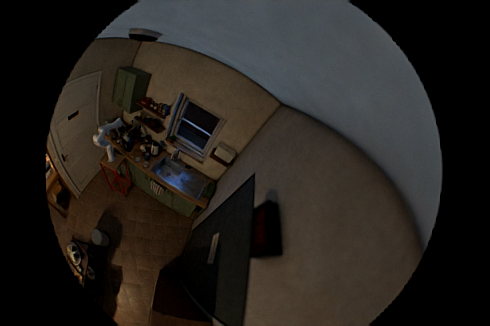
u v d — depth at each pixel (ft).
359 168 0.686
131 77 2.164
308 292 0.449
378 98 0.165
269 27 0.264
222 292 1.139
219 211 3.558
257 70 1.533
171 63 2.823
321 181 1.057
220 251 2.041
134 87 2.572
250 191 2.468
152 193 5.631
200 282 1.813
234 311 0.710
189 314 0.679
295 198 1.279
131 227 3.942
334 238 0.619
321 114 1.161
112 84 1.879
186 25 0.426
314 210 0.958
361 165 0.673
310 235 0.836
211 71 3.253
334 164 0.986
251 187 2.532
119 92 2.462
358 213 0.541
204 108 4.656
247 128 4.724
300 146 1.707
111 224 2.982
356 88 0.262
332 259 0.516
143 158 4.493
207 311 0.911
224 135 5.022
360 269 0.267
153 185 4.707
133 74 2.102
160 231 5.136
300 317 0.278
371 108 0.256
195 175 6.193
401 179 0.207
